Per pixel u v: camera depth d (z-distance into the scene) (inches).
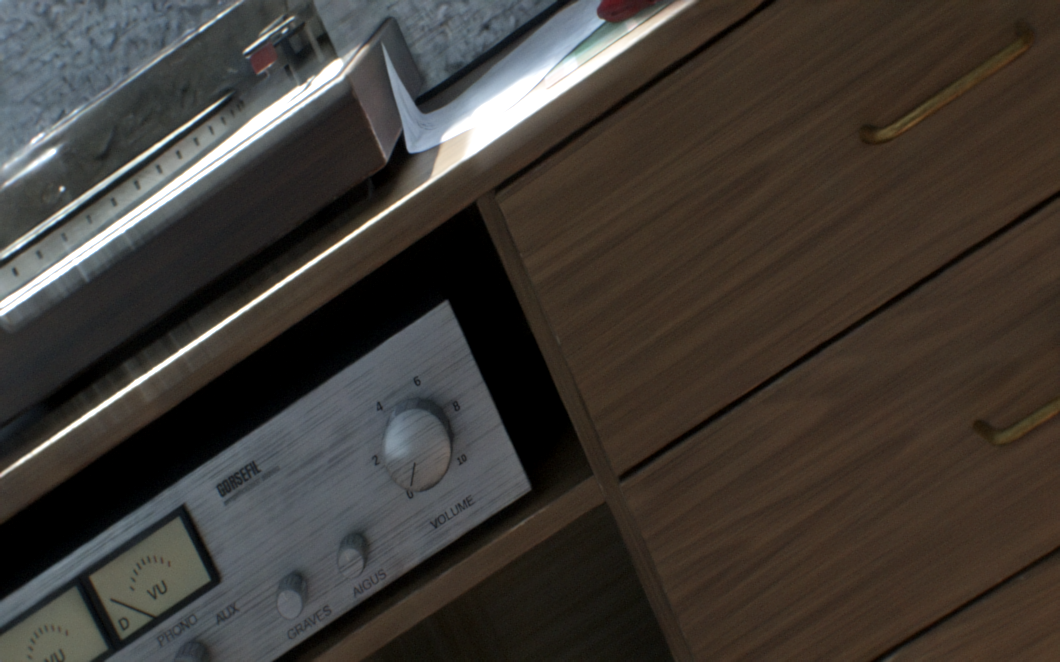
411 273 47.93
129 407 40.25
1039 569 41.42
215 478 42.34
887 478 40.89
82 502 48.25
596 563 59.77
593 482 42.04
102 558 42.70
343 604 43.08
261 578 42.92
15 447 43.38
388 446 41.18
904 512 41.08
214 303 44.12
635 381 40.34
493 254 57.35
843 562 41.35
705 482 40.90
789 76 38.80
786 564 41.36
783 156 39.20
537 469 45.01
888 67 38.77
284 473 42.32
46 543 46.26
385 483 42.39
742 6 38.30
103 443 40.44
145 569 42.83
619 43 39.43
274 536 42.68
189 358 40.00
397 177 43.44
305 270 39.58
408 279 47.40
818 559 41.33
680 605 41.58
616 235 39.58
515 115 39.79
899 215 39.51
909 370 40.32
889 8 38.49
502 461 42.29
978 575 41.44
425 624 60.23
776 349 40.19
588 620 60.23
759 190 39.36
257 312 39.77
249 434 42.11
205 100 56.98
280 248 45.72
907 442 40.70
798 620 41.67
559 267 39.73
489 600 60.05
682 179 39.30
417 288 45.40
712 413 40.54
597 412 40.50
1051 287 39.90
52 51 56.61
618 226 39.53
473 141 40.40
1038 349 40.22
